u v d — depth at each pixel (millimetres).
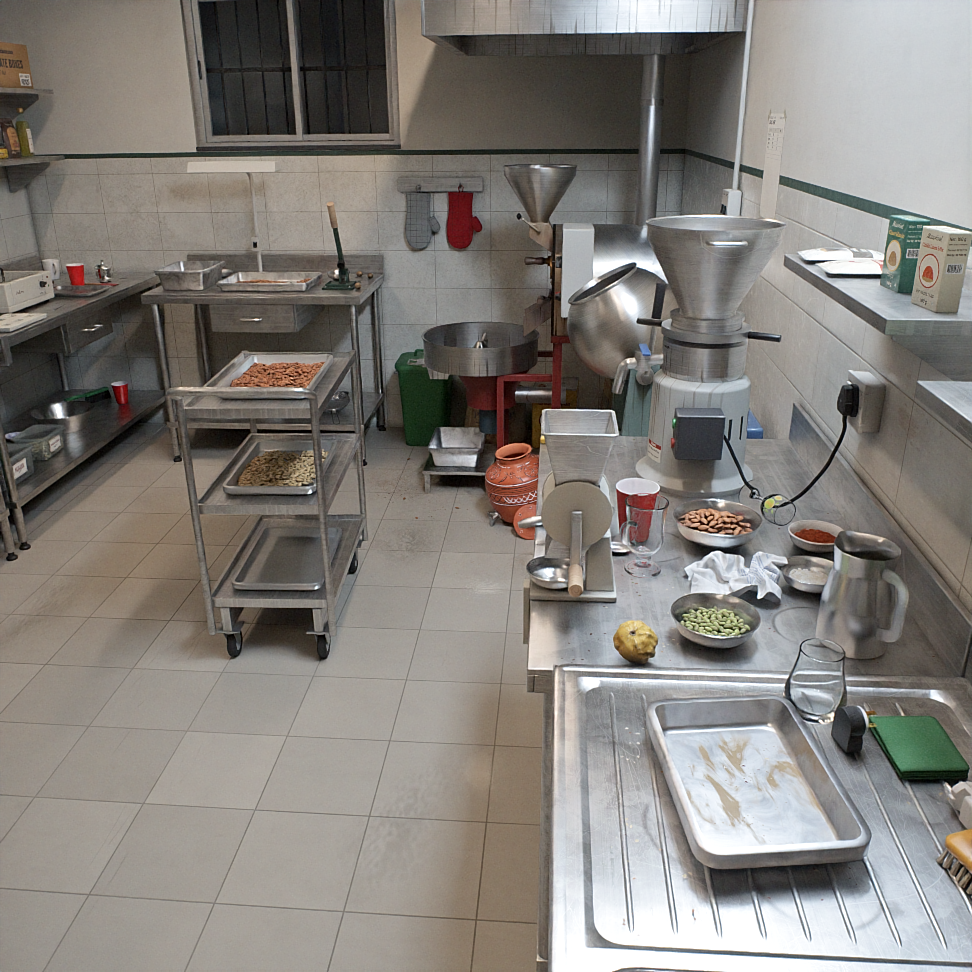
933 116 1501
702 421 1883
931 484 1482
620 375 2015
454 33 3107
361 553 3690
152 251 4887
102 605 3313
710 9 3015
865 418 1723
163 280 4392
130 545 3777
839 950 892
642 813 1073
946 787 1077
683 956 881
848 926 915
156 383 5183
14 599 3358
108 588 3433
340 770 2468
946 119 1450
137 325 5057
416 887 2089
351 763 2494
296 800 2360
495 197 4637
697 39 4035
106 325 4336
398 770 2466
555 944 894
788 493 2000
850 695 1285
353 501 4187
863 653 1385
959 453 1382
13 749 2556
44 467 4021
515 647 3031
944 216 1453
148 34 4465
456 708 2722
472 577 3491
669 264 1864
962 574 1362
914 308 1224
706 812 1069
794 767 1140
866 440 1797
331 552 3136
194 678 2878
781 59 2550
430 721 2665
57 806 2342
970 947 892
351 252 4804
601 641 1448
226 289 4362
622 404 3514
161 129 4637
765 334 1896
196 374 5142
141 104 4597
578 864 992
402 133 4553
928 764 1123
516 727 2635
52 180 4781
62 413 4609
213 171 4341
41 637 3110
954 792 1056
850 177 1928
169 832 2255
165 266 4486
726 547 1710
